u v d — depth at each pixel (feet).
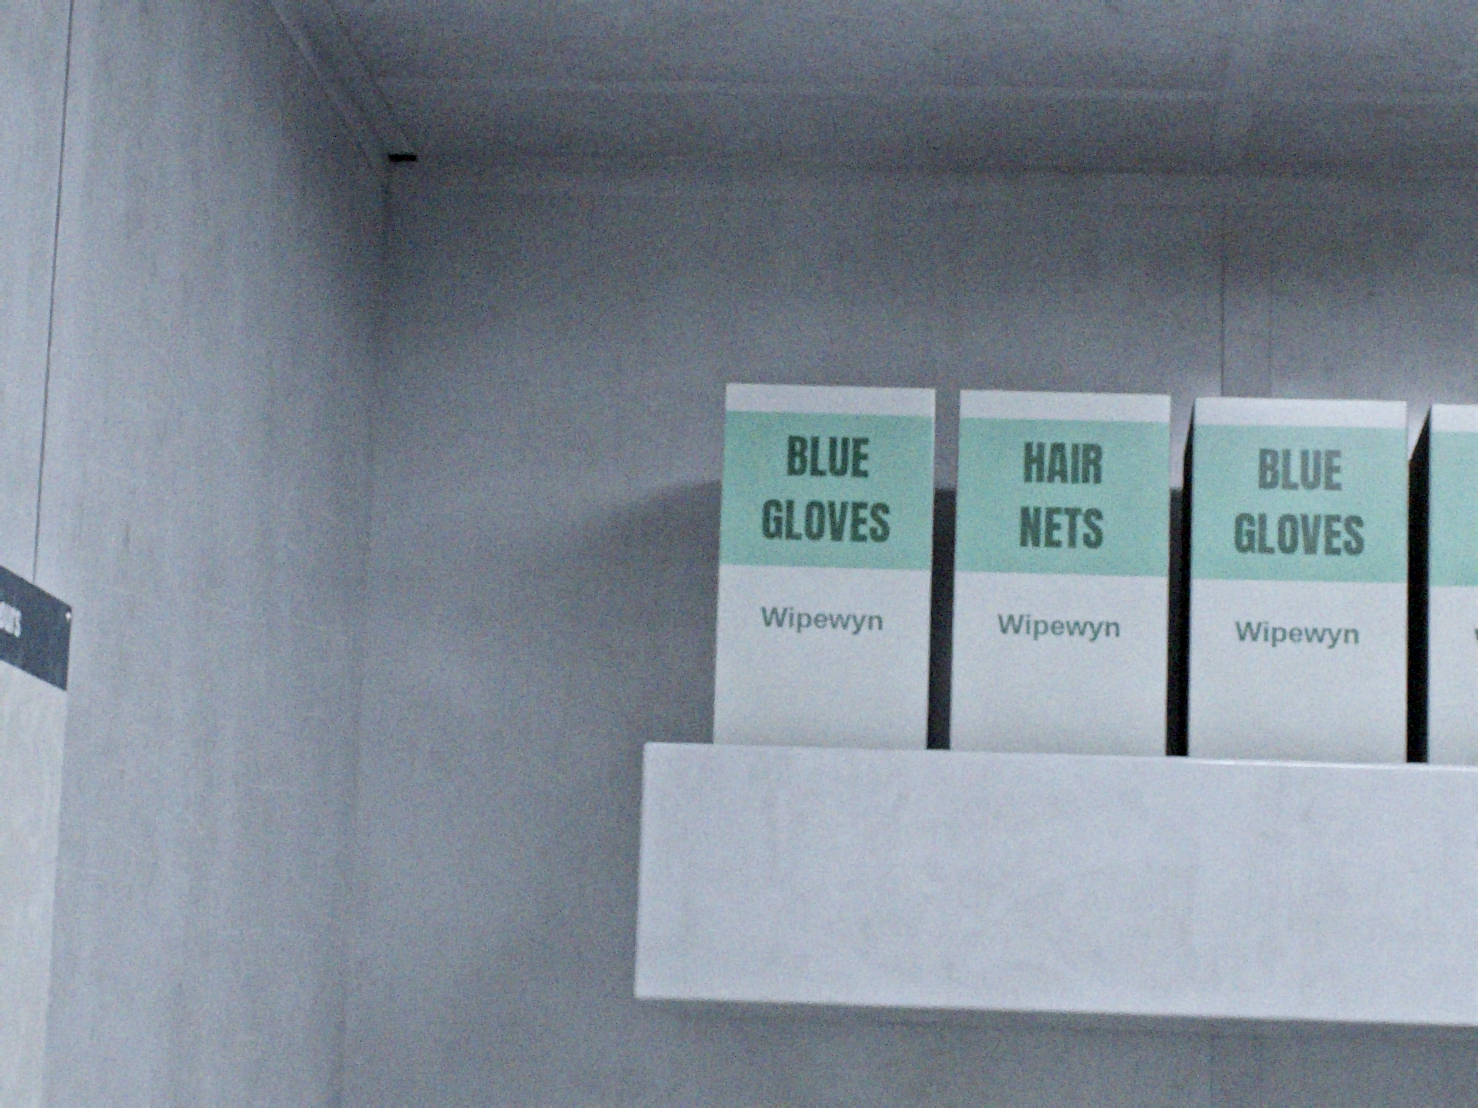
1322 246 8.599
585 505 8.618
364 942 8.490
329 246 8.029
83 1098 6.019
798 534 7.673
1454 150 8.382
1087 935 7.407
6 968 5.457
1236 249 8.604
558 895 8.478
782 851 7.474
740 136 8.481
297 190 7.650
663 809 7.504
